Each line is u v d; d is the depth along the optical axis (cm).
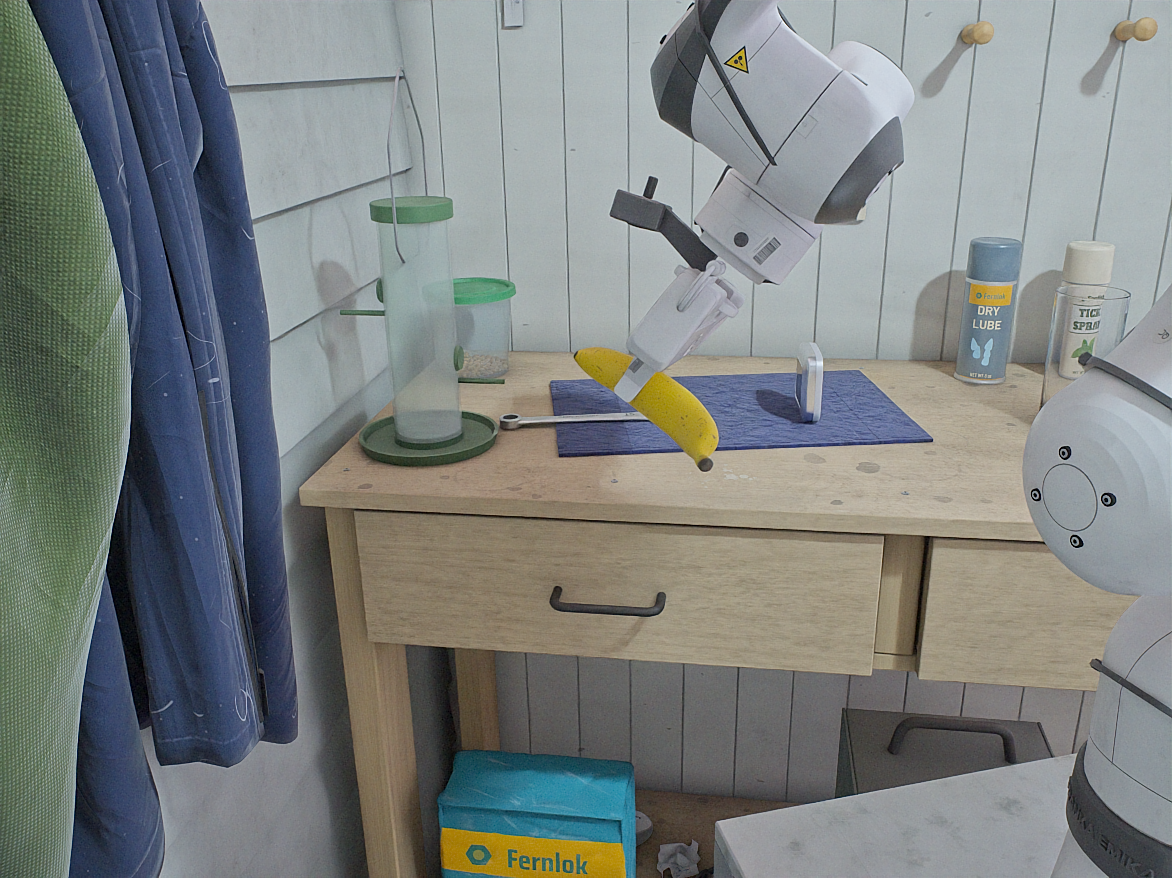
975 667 93.7
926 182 126.2
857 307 132.9
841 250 130.7
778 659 96.6
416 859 122.9
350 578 103.3
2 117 39.6
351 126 115.5
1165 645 49.9
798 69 66.8
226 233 68.1
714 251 79.8
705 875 146.0
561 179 132.9
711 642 97.0
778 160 68.2
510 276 138.5
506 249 137.4
